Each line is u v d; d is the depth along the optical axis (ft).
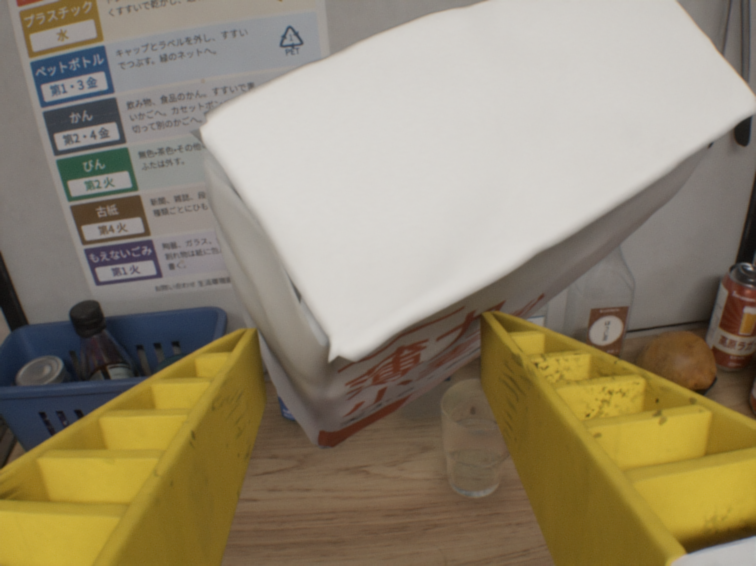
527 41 0.418
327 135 0.370
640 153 0.395
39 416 1.766
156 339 2.050
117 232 1.936
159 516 0.238
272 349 0.493
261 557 1.601
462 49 0.403
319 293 0.345
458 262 0.360
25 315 2.065
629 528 0.203
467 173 0.369
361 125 0.374
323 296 0.344
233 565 1.578
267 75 1.726
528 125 0.394
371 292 0.349
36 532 0.222
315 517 1.721
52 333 1.996
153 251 1.988
